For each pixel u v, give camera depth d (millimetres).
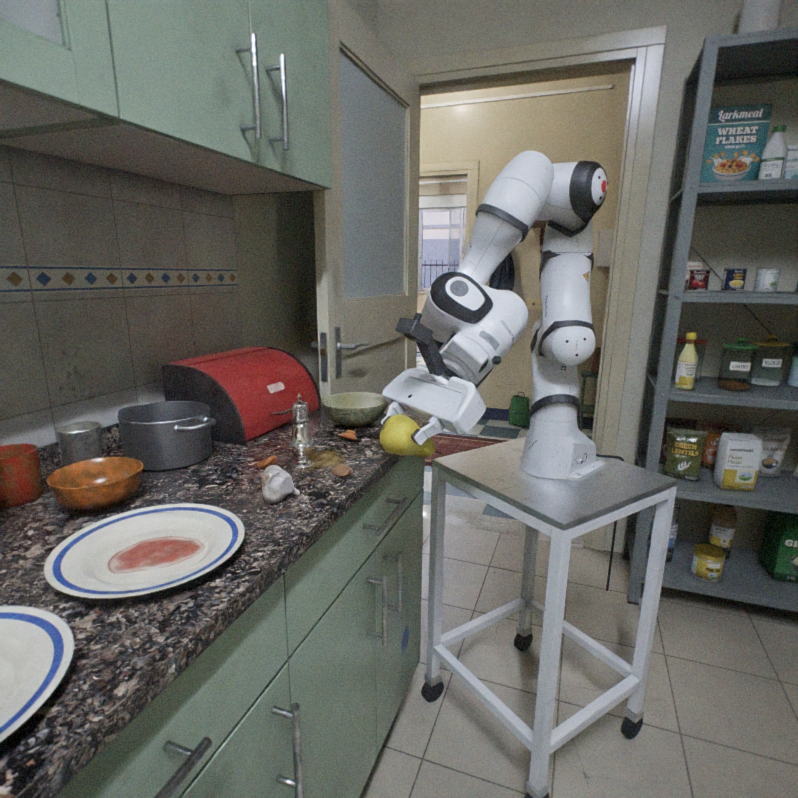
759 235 1914
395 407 873
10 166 872
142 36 736
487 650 1752
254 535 747
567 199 1015
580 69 2024
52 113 688
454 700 1545
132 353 1145
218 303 1397
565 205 1026
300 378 1374
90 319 1040
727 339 2028
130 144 851
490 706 1291
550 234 1130
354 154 1712
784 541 1899
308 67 1149
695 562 1960
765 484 1904
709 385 1891
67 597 602
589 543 2411
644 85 1919
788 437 1930
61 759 405
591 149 3807
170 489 903
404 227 2224
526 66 2045
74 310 1005
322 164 1246
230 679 640
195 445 1008
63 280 978
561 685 1605
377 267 1987
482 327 860
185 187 1246
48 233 944
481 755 1369
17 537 737
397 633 1303
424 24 2141
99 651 516
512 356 4365
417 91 2173
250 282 1536
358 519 987
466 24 2087
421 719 1479
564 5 1957
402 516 1251
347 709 1025
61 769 406
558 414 1206
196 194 1283
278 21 1031
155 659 506
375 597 1121
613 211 3852
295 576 773
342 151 1631
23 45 589
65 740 418
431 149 4201
